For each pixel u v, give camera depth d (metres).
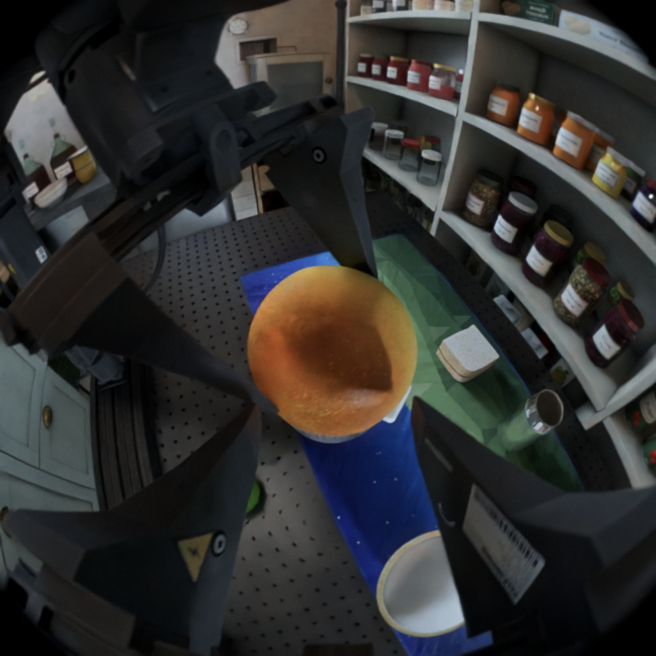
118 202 0.072
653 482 0.268
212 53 0.056
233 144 0.075
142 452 0.352
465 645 0.203
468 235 0.688
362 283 0.111
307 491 0.372
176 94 0.056
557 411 0.333
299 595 0.283
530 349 0.511
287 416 0.113
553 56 0.338
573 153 0.344
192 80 0.058
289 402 0.106
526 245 0.683
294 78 0.985
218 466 0.064
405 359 0.109
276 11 0.845
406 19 0.492
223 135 0.073
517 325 0.804
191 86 0.059
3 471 0.392
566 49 0.229
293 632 0.239
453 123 0.846
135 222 0.075
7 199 0.141
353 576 0.304
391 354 0.103
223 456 0.067
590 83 0.306
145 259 0.669
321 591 0.282
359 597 0.276
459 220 0.727
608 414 0.386
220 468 0.065
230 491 0.069
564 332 0.505
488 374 0.480
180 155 0.078
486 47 0.369
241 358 0.500
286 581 0.290
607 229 0.477
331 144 0.103
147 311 0.067
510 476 0.051
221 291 0.594
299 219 0.749
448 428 0.073
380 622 0.249
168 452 0.393
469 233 0.692
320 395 0.100
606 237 0.488
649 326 0.413
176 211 0.086
